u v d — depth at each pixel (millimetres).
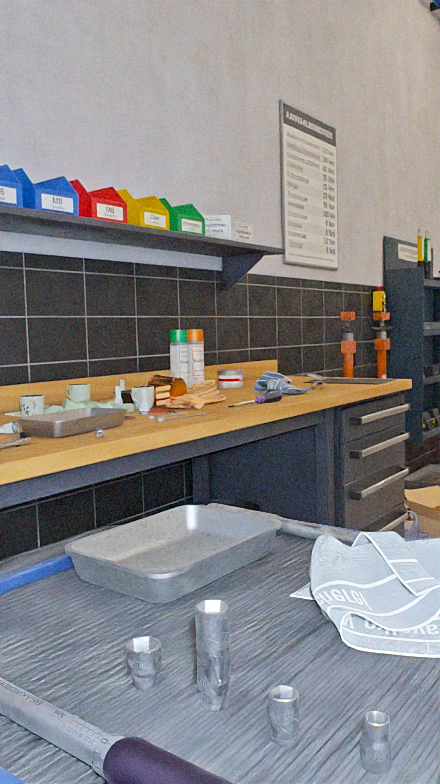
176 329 2674
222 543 771
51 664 502
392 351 4364
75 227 1973
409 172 4683
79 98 2230
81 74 2232
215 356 2891
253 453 2626
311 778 365
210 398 2081
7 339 2029
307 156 3468
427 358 5046
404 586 580
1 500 1271
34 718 399
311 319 3574
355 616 557
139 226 2108
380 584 584
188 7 2670
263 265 3188
